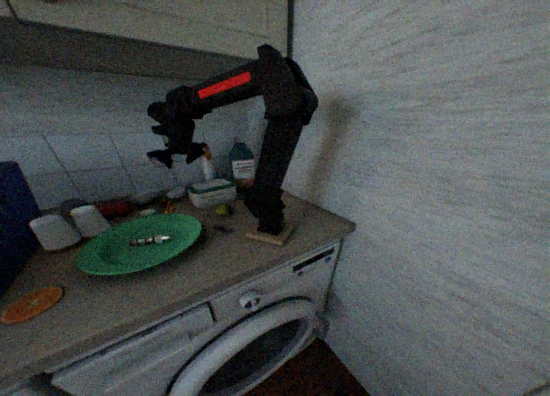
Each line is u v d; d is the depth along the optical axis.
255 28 0.439
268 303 0.488
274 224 0.424
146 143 0.682
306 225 0.500
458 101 0.282
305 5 0.445
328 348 0.845
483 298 0.328
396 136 0.366
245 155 0.675
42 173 0.578
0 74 0.469
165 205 0.638
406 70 0.323
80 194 0.648
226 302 0.387
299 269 0.485
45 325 0.258
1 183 0.363
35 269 0.360
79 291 0.311
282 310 0.487
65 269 0.359
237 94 0.317
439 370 0.438
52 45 0.368
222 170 0.882
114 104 0.600
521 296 0.288
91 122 0.591
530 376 0.307
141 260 0.377
